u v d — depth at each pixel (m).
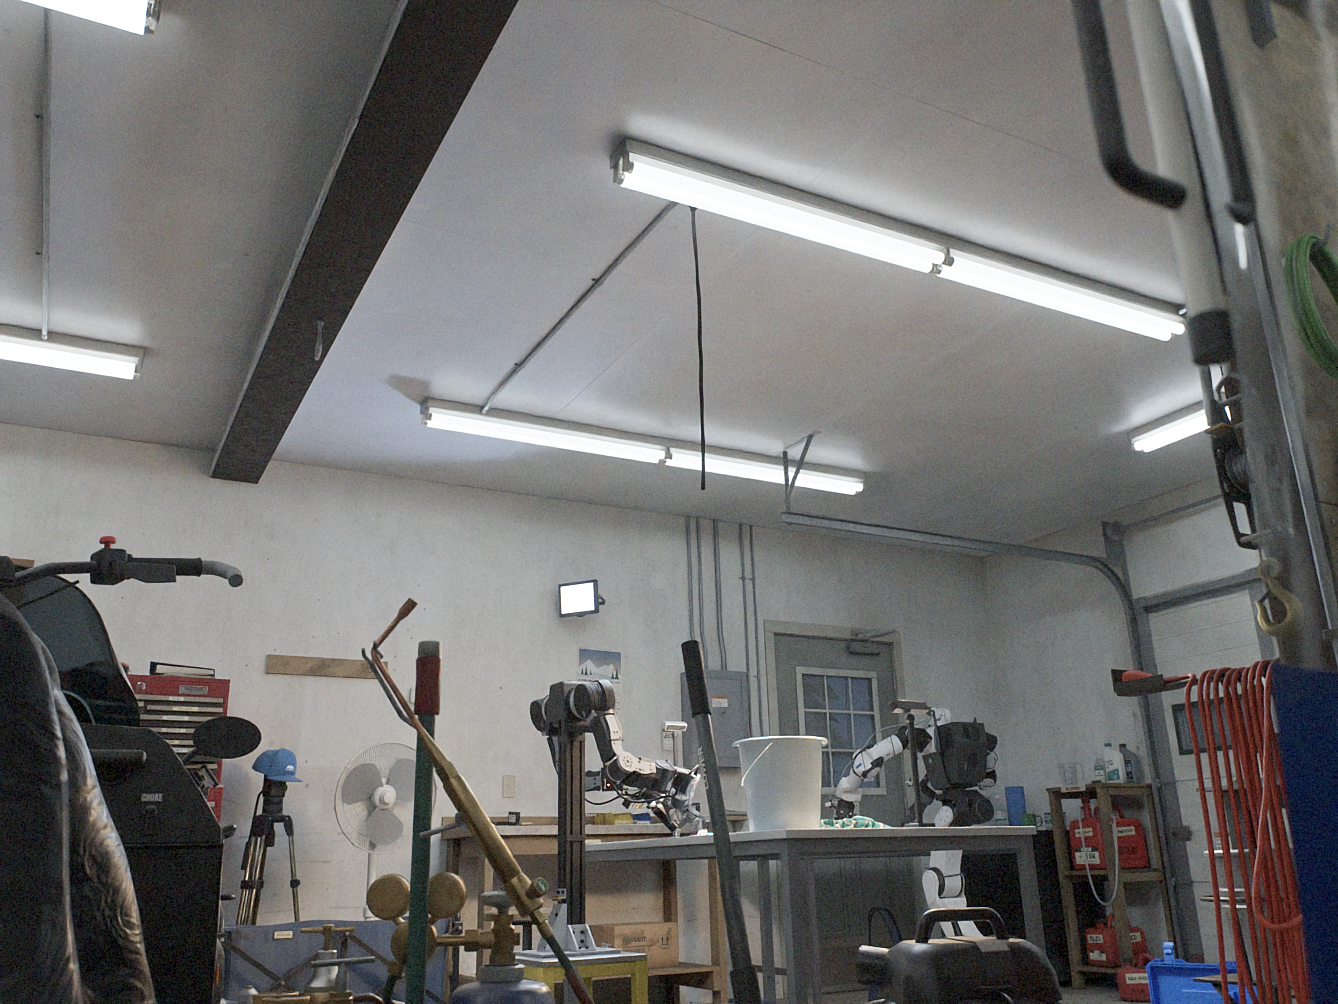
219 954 2.144
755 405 5.147
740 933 1.834
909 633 7.308
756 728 6.539
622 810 5.989
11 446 5.086
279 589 5.471
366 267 3.619
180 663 5.159
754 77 3.005
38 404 4.916
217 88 2.987
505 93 3.039
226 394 4.871
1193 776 6.106
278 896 5.069
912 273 4.030
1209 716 1.872
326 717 5.400
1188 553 6.374
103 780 1.899
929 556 7.593
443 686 5.720
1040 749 7.154
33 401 4.884
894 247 3.662
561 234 3.721
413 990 1.402
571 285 4.047
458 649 5.816
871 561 7.334
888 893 6.641
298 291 3.755
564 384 4.868
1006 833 3.131
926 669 7.288
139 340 4.363
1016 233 3.791
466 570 5.966
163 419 5.114
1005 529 7.193
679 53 2.909
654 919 5.894
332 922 4.193
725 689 6.364
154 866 1.831
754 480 6.146
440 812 5.526
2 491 5.015
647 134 3.226
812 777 3.252
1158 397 5.184
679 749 6.259
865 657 7.079
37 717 1.055
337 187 3.195
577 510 6.396
